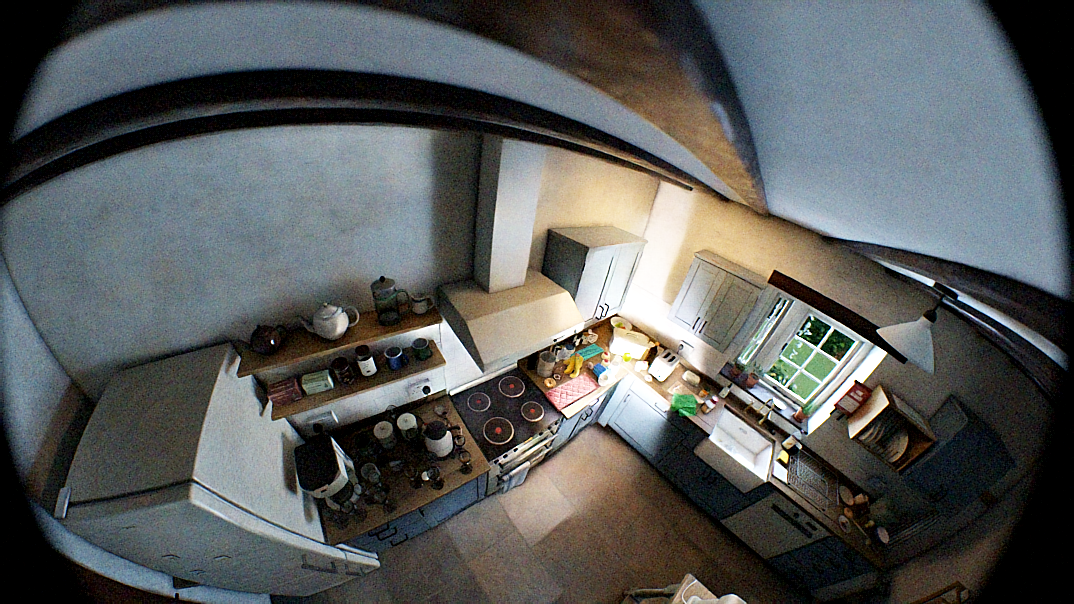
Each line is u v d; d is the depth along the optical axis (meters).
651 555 1.358
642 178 1.849
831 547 0.681
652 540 1.468
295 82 0.174
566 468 2.053
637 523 1.606
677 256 2.096
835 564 0.609
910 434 0.588
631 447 2.295
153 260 0.352
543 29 0.088
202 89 0.108
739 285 1.465
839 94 0.072
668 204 2.047
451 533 1.424
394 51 0.170
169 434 0.281
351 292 0.924
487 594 1.084
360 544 0.889
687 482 1.738
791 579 0.881
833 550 0.661
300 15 0.083
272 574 0.456
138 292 0.329
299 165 0.596
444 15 0.078
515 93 0.315
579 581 1.208
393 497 0.965
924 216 0.107
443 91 0.287
